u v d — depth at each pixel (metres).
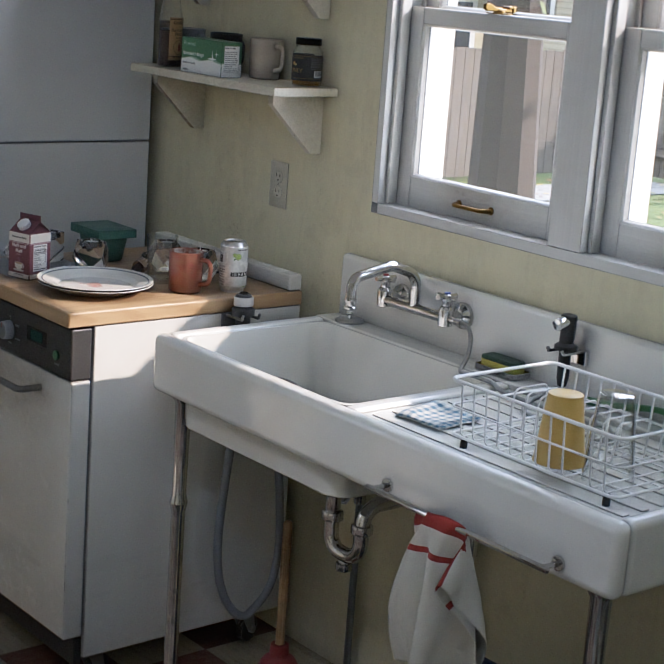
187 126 4.100
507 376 3.122
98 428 3.412
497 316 3.216
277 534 3.726
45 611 3.537
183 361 3.221
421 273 3.413
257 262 3.791
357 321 3.518
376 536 3.642
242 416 3.072
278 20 3.750
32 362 3.466
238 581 3.780
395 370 3.369
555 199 3.098
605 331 2.992
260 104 3.839
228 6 3.905
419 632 2.583
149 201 4.281
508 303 3.190
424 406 2.890
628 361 2.951
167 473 3.564
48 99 3.952
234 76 3.684
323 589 3.823
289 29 3.719
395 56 3.461
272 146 3.816
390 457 2.727
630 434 2.857
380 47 3.468
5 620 3.928
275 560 3.738
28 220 3.572
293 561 3.911
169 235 4.068
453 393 3.016
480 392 3.059
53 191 4.022
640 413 2.940
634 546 2.360
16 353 3.520
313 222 3.717
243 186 3.927
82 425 3.385
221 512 3.624
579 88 3.021
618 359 2.970
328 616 3.818
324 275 3.703
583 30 3.000
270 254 3.865
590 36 2.987
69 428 3.369
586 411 2.954
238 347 3.406
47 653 3.762
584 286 3.060
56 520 3.453
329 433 2.857
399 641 2.675
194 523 3.649
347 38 3.554
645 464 2.672
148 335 3.441
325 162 3.660
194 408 3.278
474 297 3.264
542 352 3.125
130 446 3.479
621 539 2.336
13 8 3.833
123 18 4.038
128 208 4.182
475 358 3.279
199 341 3.335
